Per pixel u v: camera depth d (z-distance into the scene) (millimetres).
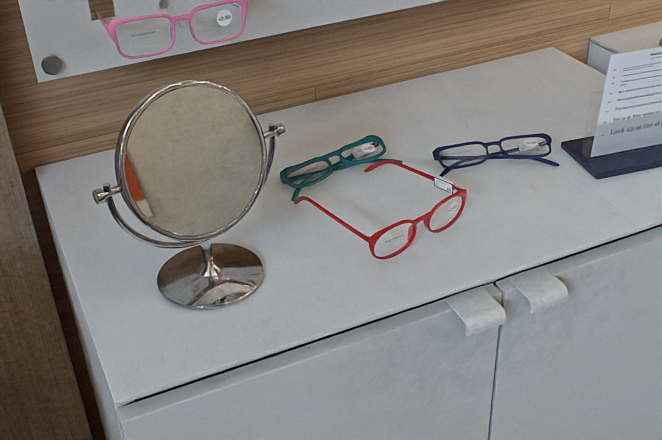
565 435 981
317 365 750
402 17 1108
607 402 984
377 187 928
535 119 1047
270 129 768
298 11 908
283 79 1079
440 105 1089
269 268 812
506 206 887
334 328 737
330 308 759
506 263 805
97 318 760
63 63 829
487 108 1077
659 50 889
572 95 1100
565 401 946
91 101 987
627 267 871
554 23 1220
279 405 755
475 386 862
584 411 973
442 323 792
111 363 710
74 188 951
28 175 999
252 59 1047
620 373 965
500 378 873
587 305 874
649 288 906
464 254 819
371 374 786
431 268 803
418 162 970
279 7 896
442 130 1032
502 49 1204
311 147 1009
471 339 822
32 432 1139
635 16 1280
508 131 1024
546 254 814
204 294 772
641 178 923
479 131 1027
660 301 927
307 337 728
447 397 852
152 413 696
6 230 978
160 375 696
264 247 842
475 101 1095
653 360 981
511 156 944
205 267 792
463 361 834
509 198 899
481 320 777
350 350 758
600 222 856
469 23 1158
